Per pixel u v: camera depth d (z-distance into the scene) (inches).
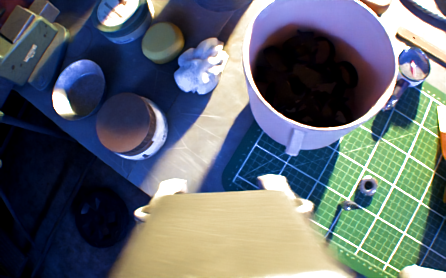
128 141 14.34
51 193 57.99
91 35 18.79
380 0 14.51
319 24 12.67
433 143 14.33
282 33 13.36
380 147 14.78
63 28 18.60
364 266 13.87
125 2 16.89
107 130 14.62
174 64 17.41
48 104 18.40
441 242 13.35
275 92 13.82
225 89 16.68
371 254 13.92
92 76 18.09
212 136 16.34
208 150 16.24
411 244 13.64
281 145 15.60
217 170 15.98
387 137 14.80
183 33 17.70
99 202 53.91
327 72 14.95
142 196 54.91
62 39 18.42
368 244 14.04
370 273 13.75
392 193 14.28
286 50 13.50
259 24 11.02
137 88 17.51
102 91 17.78
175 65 17.39
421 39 15.33
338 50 13.93
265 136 15.80
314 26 12.94
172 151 16.52
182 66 15.69
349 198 14.61
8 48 15.68
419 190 14.06
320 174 15.04
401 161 14.48
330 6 11.07
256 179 15.49
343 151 15.06
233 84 16.66
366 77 12.51
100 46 18.50
